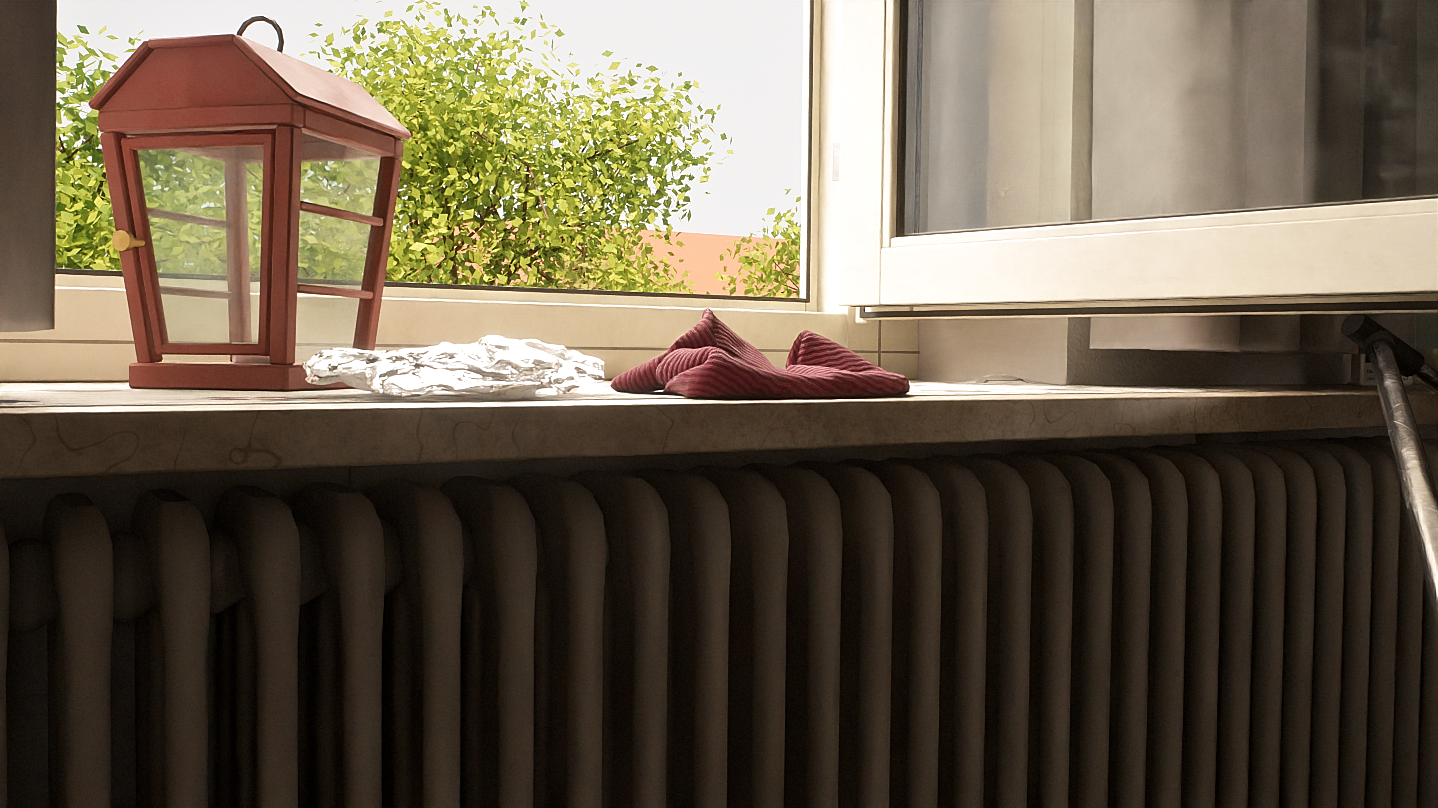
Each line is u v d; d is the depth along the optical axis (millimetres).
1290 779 1265
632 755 887
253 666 776
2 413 552
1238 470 1202
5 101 746
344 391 854
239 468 606
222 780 833
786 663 986
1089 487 1096
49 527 734
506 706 805
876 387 856
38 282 705
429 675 778
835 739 941
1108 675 1100
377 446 640
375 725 755
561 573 851
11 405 599
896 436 822
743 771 948
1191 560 1190
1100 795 1100
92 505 705
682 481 908
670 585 933
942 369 1473
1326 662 1284
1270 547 1227
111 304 1039
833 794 941
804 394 821
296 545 734
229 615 827
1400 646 1370
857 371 910
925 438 835
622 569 884
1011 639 1043
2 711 654
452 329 1195
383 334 1160
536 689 885
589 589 828
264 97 821
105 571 678
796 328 1408
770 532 906
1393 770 1379
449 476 959
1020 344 1367
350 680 751
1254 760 1244
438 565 773
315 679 848
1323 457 1287
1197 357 1423
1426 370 1143
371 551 752
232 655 828
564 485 853
